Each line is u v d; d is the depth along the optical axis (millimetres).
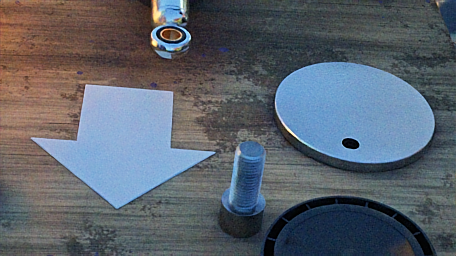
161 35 831
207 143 809
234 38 923
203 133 818
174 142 806
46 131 799
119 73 865
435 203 785
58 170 767
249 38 925
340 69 886
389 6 992
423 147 819
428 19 982
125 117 820
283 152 811
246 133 823
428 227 764
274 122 838
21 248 704
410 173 808
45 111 817
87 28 910
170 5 849
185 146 803
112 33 908
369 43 940
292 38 933
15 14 914
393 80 882
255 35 930
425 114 851
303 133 815
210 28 931
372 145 813
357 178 797
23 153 777
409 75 909
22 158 772
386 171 807
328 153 799
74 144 789
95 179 762
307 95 853
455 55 941
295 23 952
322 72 880
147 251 714
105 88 846
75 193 750
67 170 768
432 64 926
